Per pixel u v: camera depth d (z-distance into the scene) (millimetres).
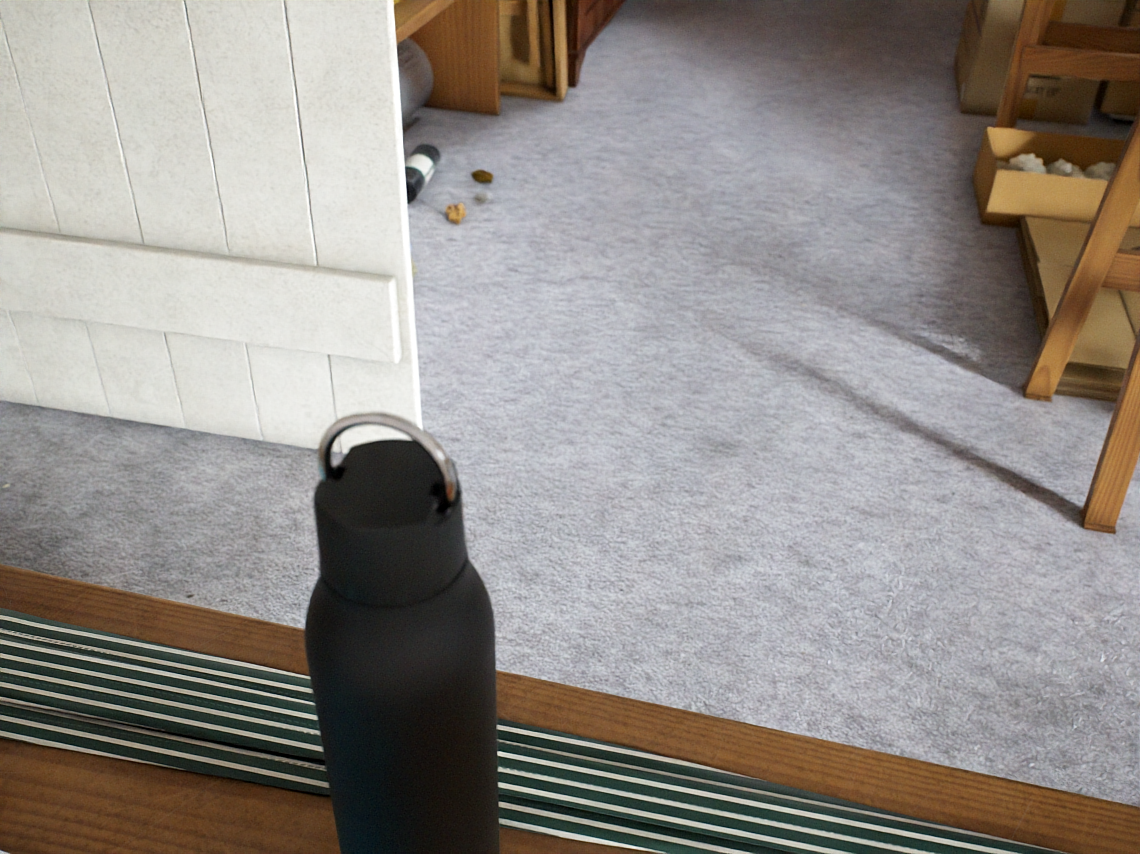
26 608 662
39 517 1511
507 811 552
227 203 1418
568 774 567
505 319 1988
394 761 394
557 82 2918
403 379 1525
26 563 1435
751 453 1669
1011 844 539
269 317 1485
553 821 547
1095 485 1518
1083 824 555
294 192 1386
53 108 1391
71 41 1330
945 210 2428
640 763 577
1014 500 1589
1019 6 2770
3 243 1510
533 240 2259
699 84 3109
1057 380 1778
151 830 540
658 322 1992
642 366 1867
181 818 546
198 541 1478
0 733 584
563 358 1882
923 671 1315
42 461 1614
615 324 1982
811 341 1948
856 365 1885
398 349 1481
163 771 569
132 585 1406
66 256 1499
